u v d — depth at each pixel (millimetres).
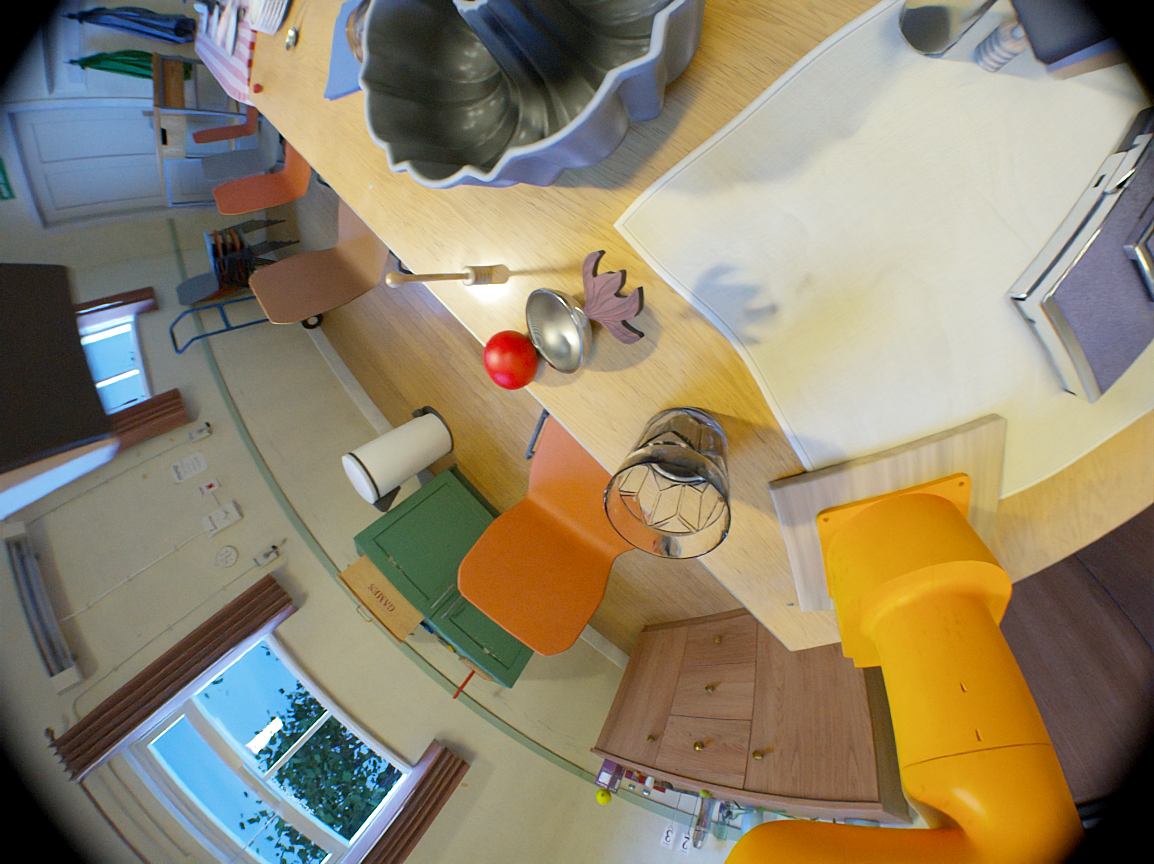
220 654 697
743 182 143
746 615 1133
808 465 199
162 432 950
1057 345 60
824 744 471
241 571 997
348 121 252
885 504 157
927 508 131
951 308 107
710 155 144
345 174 295
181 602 714
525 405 1298
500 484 1670
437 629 1204
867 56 69
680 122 142
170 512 861
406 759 924
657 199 173
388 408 1988
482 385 1376
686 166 154
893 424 154
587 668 1796
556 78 136
